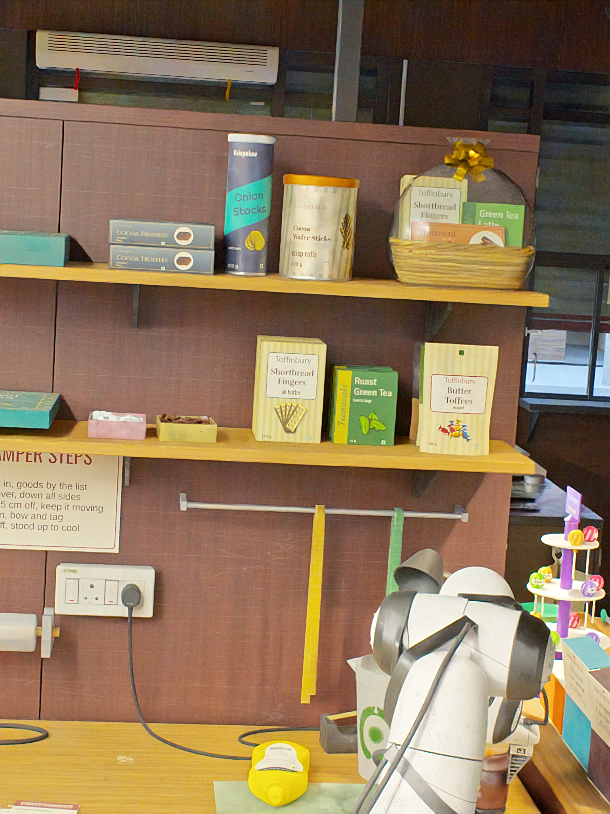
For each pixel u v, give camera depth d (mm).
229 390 2727
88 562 2744
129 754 2626
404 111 6614
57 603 2710
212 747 2685
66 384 2696
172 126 2652
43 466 2705
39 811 2354
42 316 2675
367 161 2694
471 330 2755
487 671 1779
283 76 6586
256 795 2445
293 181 2517
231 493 2753
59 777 2504
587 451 6974
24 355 2682
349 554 2790
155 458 2730
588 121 6745
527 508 4774
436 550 2806
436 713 1696
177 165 2662
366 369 2678
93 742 2673
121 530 2742
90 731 2726
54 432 2554
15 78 6433
